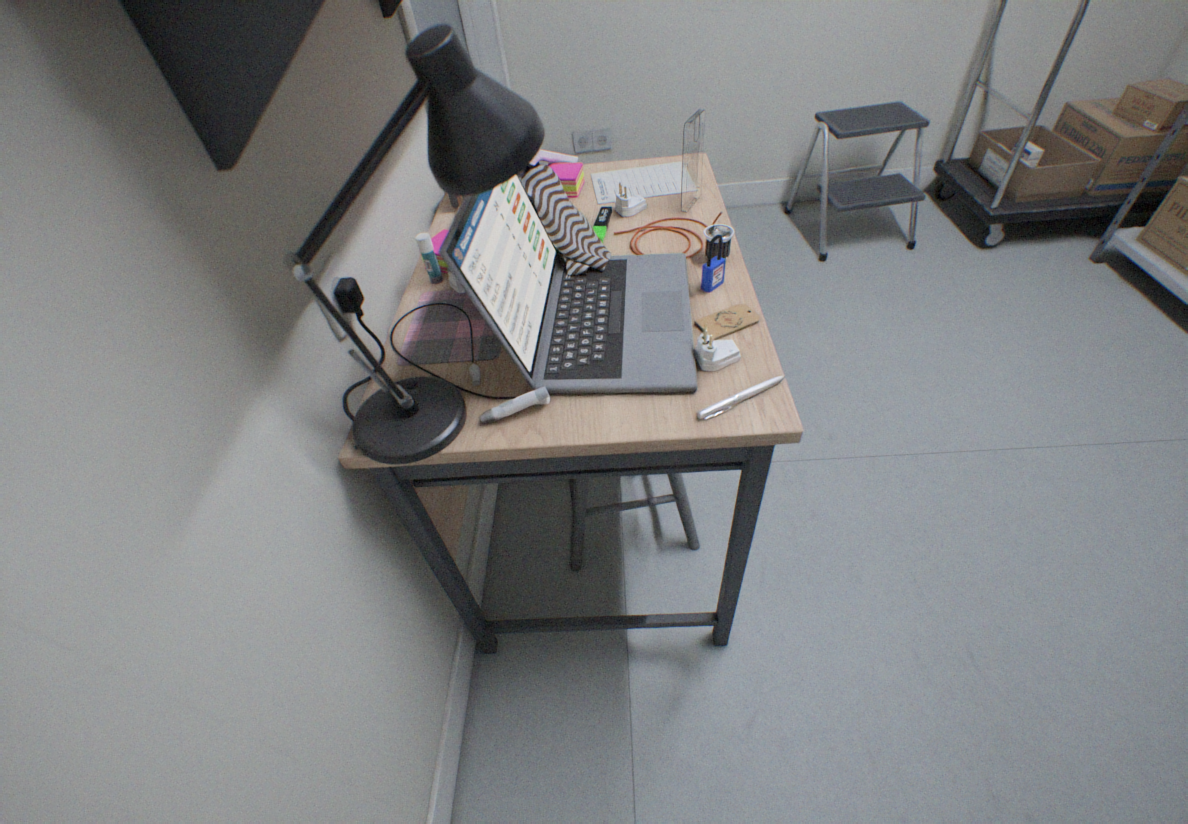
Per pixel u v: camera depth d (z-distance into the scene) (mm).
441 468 765
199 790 482
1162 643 1149
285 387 639
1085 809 978
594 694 1180
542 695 1188
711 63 2157
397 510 832
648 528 1445
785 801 1024
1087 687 1107
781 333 1927
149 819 433
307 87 725
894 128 1985
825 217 2139
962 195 2192
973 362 1749
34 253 373
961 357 1769
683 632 1253
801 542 1378
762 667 1187
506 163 561
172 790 455
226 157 541
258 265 604
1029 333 1816
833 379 1753
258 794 555
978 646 1177
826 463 1535
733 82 2205
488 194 750
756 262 2241
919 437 1567
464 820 1048
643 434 698
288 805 600
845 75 2187
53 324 382
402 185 1032
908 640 1198
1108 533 1323
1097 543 1308
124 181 445
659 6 2024
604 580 1356
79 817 380
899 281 2070
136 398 444
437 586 1087
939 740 1068
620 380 746
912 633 1207
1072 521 1352
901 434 1580
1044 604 1224
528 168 1165
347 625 743
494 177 567
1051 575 1266
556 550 1425
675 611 1287
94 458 406
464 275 639
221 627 519
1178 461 1440
